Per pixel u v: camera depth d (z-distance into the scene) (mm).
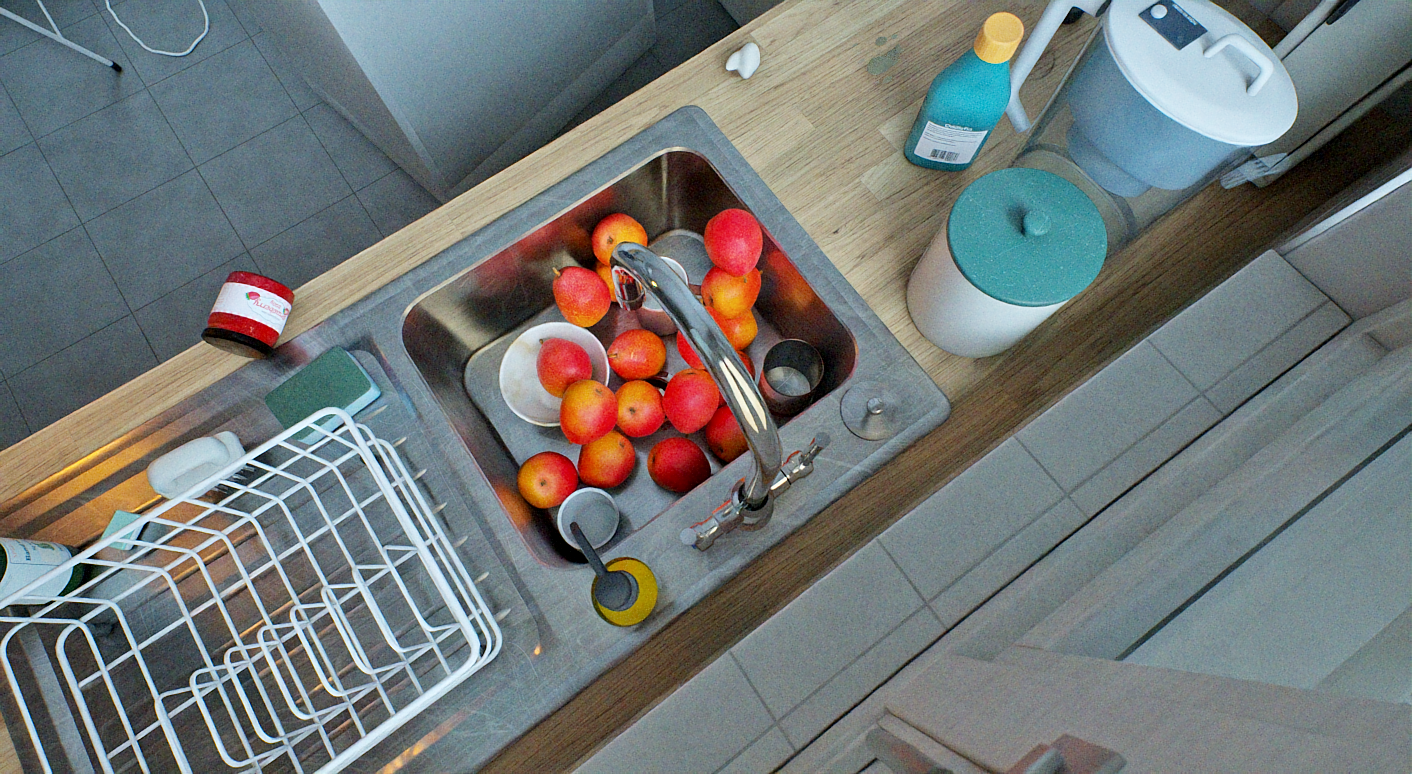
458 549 768
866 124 914
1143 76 634
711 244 853
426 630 721
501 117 1774
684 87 935
